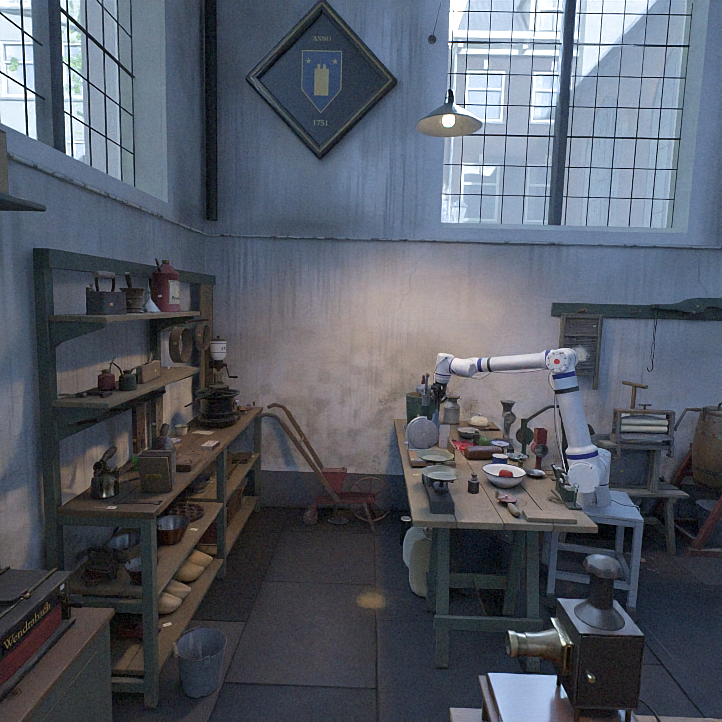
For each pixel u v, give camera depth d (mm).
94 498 2033
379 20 3575
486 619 2272
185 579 2646
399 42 3589
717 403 3828
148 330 2847
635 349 3796
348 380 3868
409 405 3323
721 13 3523
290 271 3785
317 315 3817
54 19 2177
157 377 2487
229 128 3679
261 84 3587
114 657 2112
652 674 2281
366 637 2478
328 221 3738
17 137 1762
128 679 2025
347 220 3734
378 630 2533
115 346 2483
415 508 2172
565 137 3780
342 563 3170
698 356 3791
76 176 2117
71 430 1982
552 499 2314
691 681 2243
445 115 2621
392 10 3566
